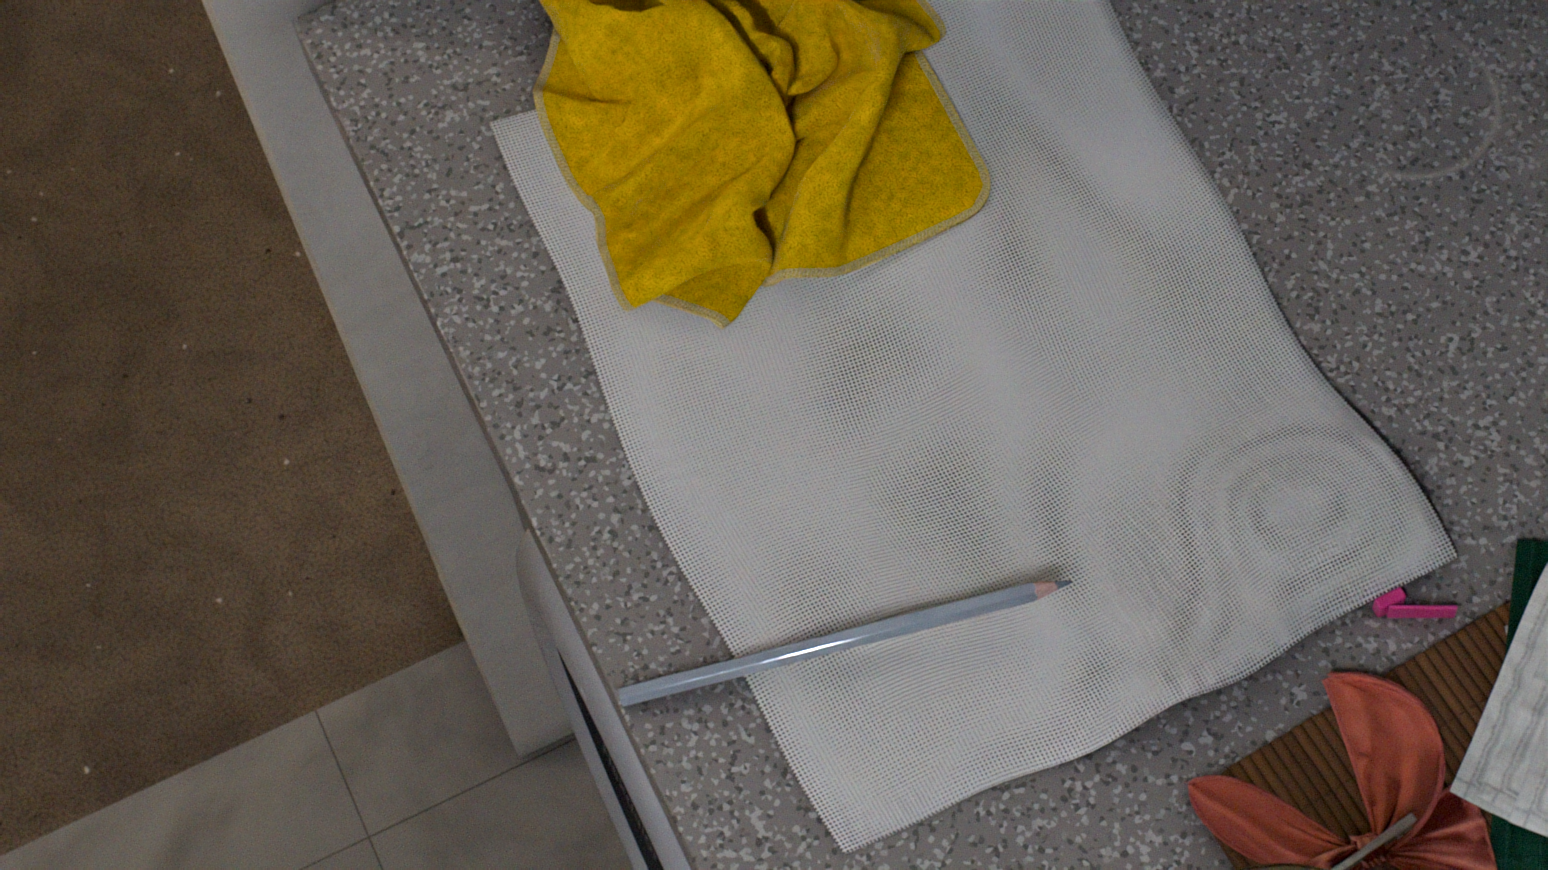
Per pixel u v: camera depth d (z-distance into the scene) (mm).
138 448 2137
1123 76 1221
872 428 1136
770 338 1156
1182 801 1061
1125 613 1094
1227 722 1076
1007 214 1183
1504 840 1047
